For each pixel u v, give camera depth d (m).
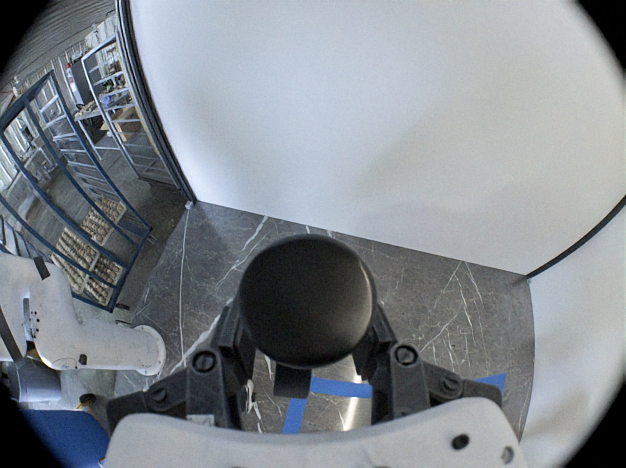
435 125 0.248
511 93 0.155
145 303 0.385
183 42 0.190
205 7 0.145
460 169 0.294
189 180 0.492
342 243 0.062
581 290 0.228
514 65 0.120
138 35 0.158
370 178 0.370
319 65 0.219
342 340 0.056
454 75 0.177
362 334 0.057
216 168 0.433
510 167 0.247
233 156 0.393
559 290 0.332
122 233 0.981
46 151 1.219
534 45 0.076
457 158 0.279
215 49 0.206
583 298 0.209
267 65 0.228
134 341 0.260
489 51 0.127
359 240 0.542
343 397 0.332
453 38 0.137
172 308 0.394
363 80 0.225
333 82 0.237
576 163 0.153
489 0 0.067
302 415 0.304
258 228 0.535
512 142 0.212
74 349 0.107
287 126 0.313
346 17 0.157
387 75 0.210
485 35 0.112
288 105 0.280
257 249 0.502
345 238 0.542
